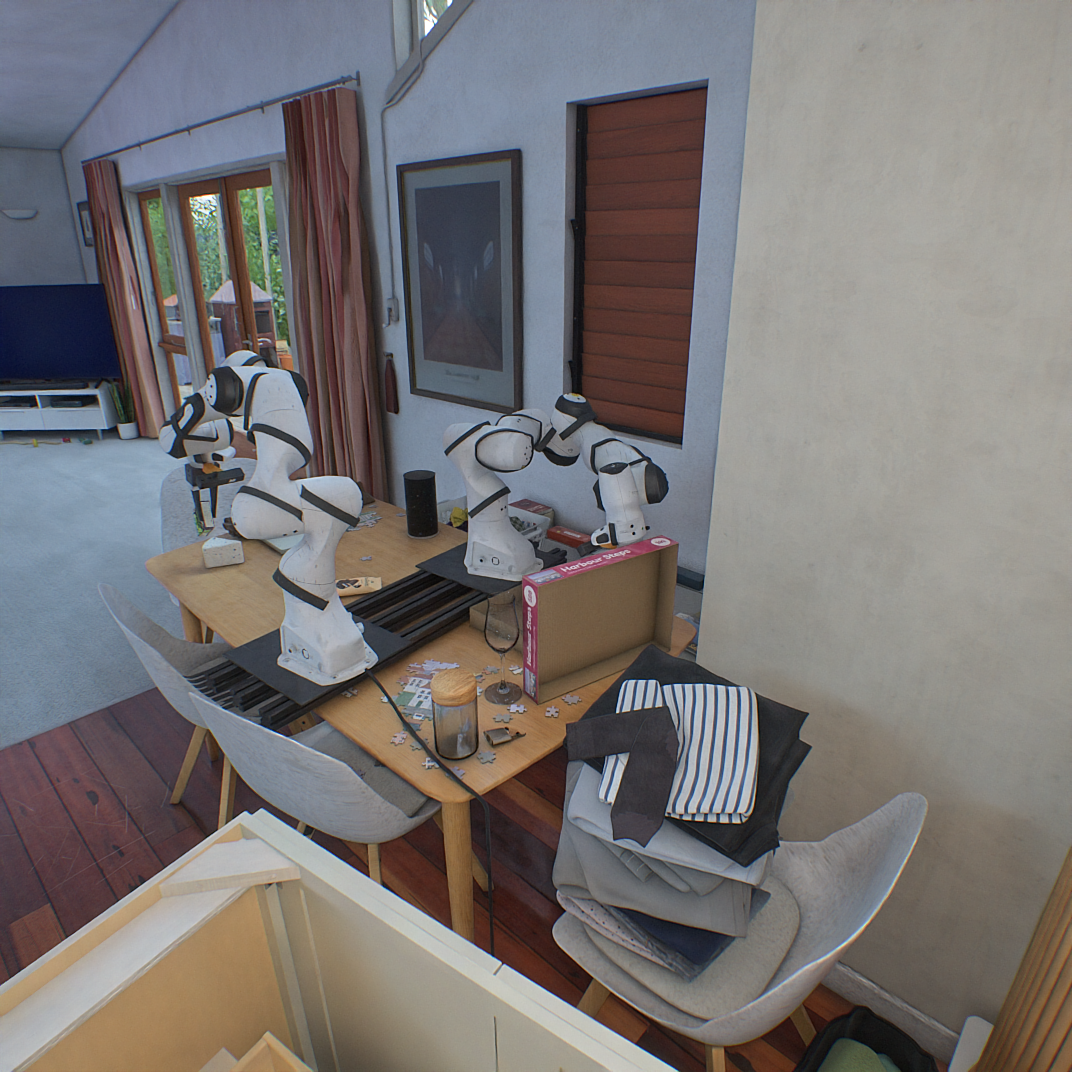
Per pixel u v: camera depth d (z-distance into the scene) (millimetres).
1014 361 1037
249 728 1260
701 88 2291
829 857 1314
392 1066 1006
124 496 4869
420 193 3198
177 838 2024
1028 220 976
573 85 2512
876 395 1190
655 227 2539
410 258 3371
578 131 2620
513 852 1989
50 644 3028
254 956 1027
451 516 2840
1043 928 946
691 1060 1457
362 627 1516
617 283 2721
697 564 2727
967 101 985
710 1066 1177
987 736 1214
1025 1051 932
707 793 1052
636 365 2760
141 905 845
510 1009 722
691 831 1049
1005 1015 1017
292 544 2184
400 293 3521
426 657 1587
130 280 5861
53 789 2201
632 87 2357
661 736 1123
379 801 1316
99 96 5433
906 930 1430
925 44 999
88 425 6258
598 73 2430
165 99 4709
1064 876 913
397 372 3719
